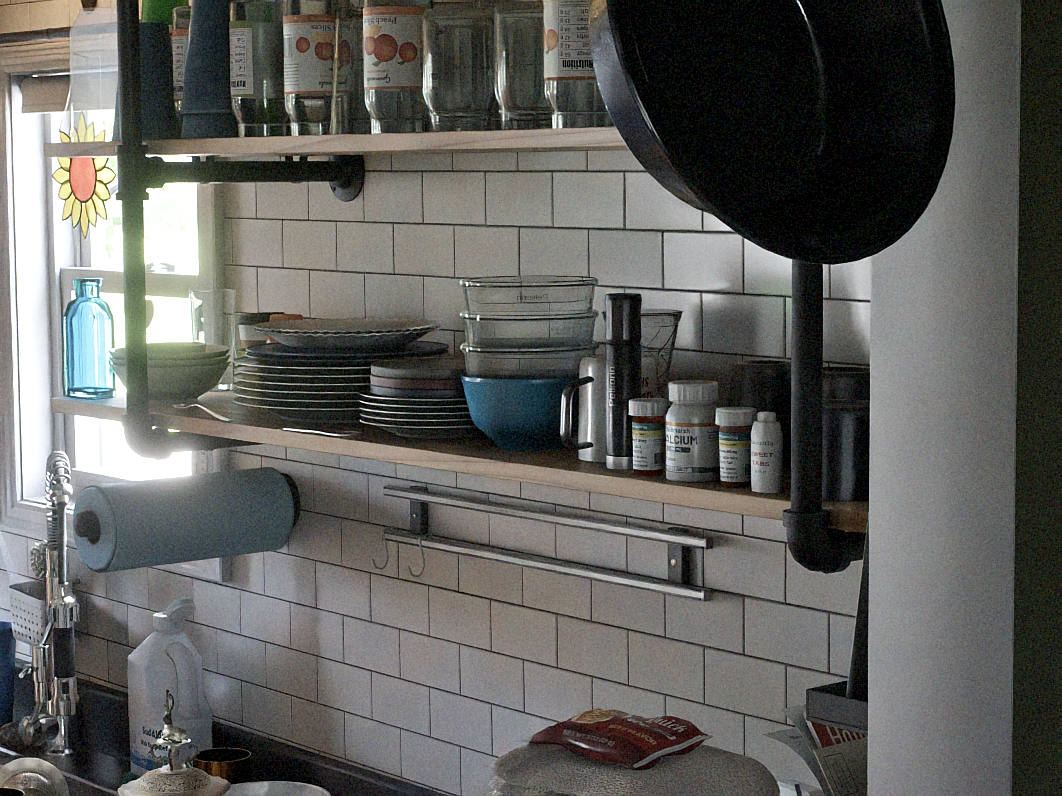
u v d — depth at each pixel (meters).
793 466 2.020
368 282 3.039
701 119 1.443
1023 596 1.571
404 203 2.969
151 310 3.579
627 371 2.292
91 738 3.635
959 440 1.587
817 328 2.003
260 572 3.281
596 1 1.381
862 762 1.878
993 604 1.575
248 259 3.249
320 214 3.110
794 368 2.011
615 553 2.708
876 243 1.415
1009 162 1.539
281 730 3.268
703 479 2.202
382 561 3.057
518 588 2.848
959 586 1.596
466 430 2.567
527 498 2.823
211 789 2.442
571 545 2.766
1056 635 1.598
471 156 2.859
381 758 3.090
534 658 2.833
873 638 1.659
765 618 2.529
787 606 2.503
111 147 2.925
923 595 1.621
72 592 3.697
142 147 2.834
